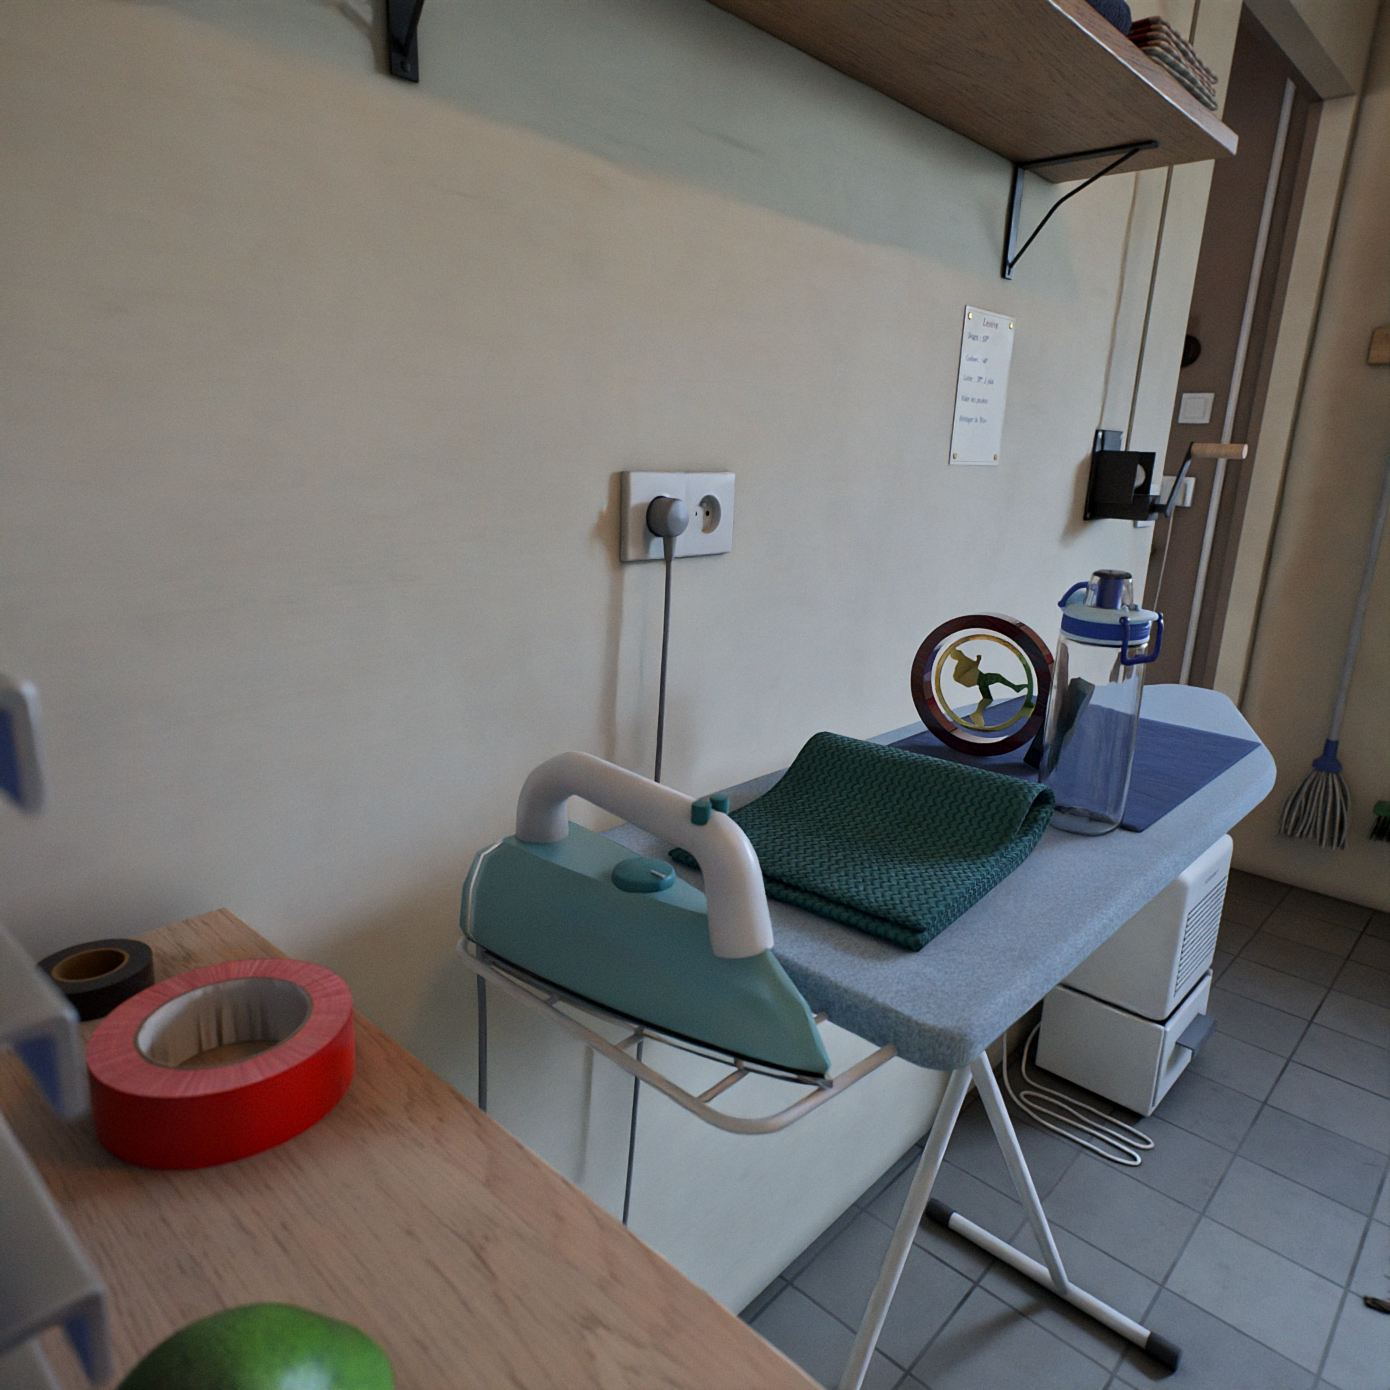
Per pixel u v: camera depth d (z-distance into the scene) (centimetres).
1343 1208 167.3
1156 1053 181.8
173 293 62.4
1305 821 277.4
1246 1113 189.7
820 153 105.3
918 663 111.9
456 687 83.9
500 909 65.7
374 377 73.1
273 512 69.6
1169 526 299.9
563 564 90.0
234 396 66.2
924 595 140.8
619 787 61.7
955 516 142.9
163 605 65.4
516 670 88.4
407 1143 47.2
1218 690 293.2
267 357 67.3
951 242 127.6
